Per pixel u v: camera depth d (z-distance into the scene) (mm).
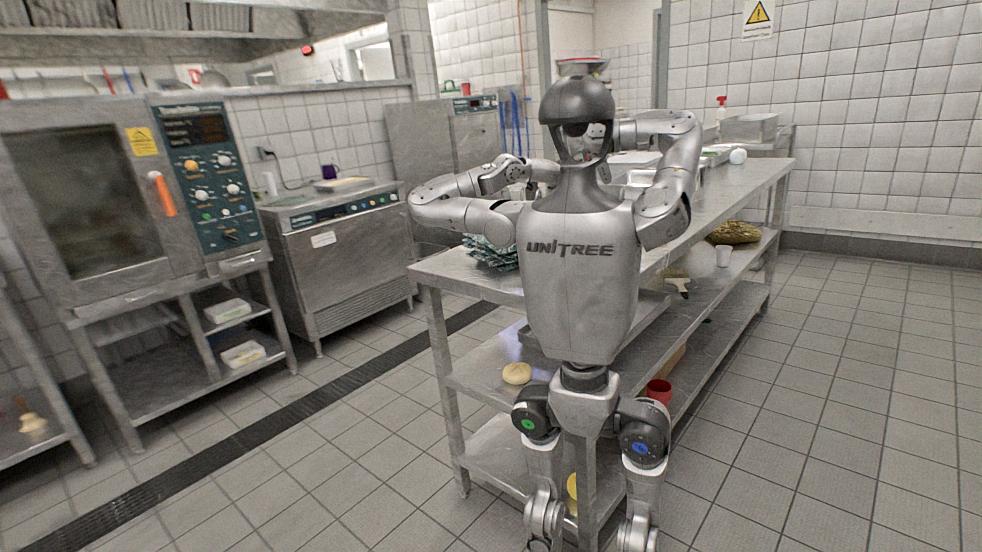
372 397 2280
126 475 1929
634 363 1404
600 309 782
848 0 2858
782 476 1603
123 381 2341
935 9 2639
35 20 3224
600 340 809
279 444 2019
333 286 2592
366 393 2317
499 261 1231
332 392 2379
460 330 2853
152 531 1646
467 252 1381
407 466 1821
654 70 6856
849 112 3041
